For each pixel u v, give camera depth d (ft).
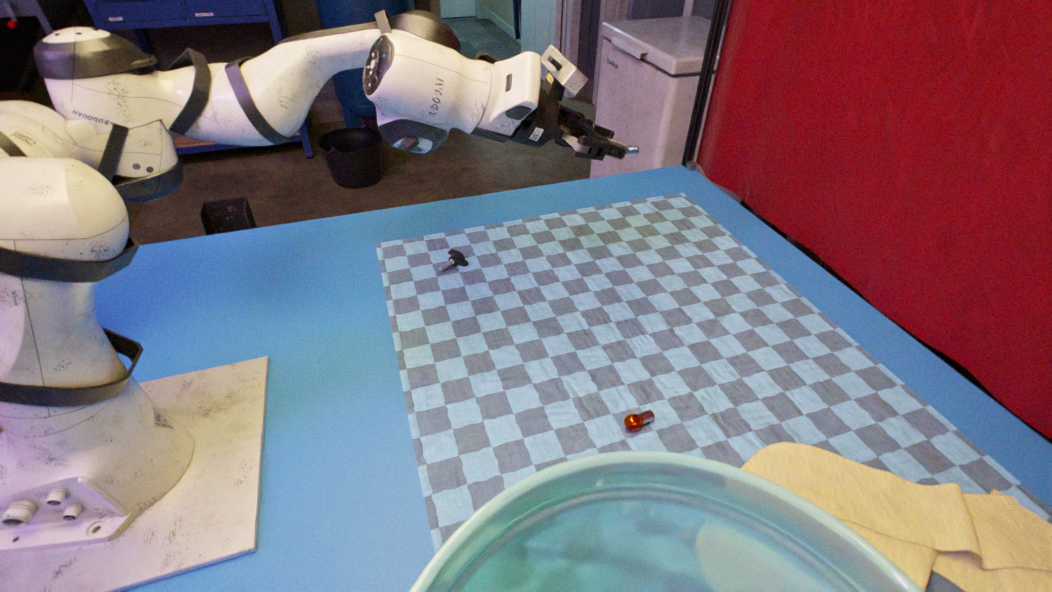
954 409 2.416
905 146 2.668
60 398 1.620
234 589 1.778
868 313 2.937
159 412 2.036
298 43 2.310
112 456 1.822
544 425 2.314
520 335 2.759
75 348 1.620
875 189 2.877
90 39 2.028
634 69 6.729
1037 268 2.249
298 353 2.642
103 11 7.823
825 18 2.965
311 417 2.336
